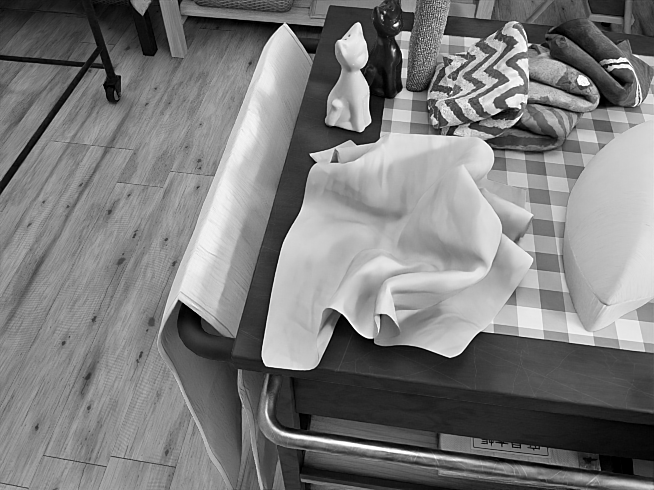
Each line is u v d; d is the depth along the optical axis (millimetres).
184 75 2091
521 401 432
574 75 575
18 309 1450
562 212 542
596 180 461
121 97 2006
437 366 441
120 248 1579
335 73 680
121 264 1544
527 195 556
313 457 766
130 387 1321
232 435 893
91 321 1431
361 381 445
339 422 798
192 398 682
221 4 2058
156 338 1403
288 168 577
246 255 583
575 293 470
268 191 650
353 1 2090
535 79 588
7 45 2215
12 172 1466
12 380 1326
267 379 478
